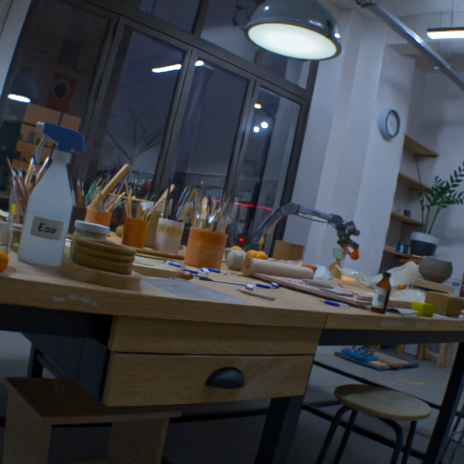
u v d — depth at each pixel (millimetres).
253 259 1773
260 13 2246
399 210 5742
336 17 5150
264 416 2795
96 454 1872
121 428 1440
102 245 893
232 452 2204
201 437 2311
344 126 5198
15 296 741
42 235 932
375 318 1357
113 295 851
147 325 917
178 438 2240
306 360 1210
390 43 4983
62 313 870
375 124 5019
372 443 2611
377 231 5257
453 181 5438
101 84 3809
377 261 5329
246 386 1093
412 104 6121
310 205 5100
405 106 5343
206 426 2468
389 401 1456
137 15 3916
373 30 5112
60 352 1017
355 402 1392
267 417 1310
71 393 1249
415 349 5830
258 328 1095
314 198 5077
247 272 1777
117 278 887
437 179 6002
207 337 1009
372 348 5659
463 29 3783
